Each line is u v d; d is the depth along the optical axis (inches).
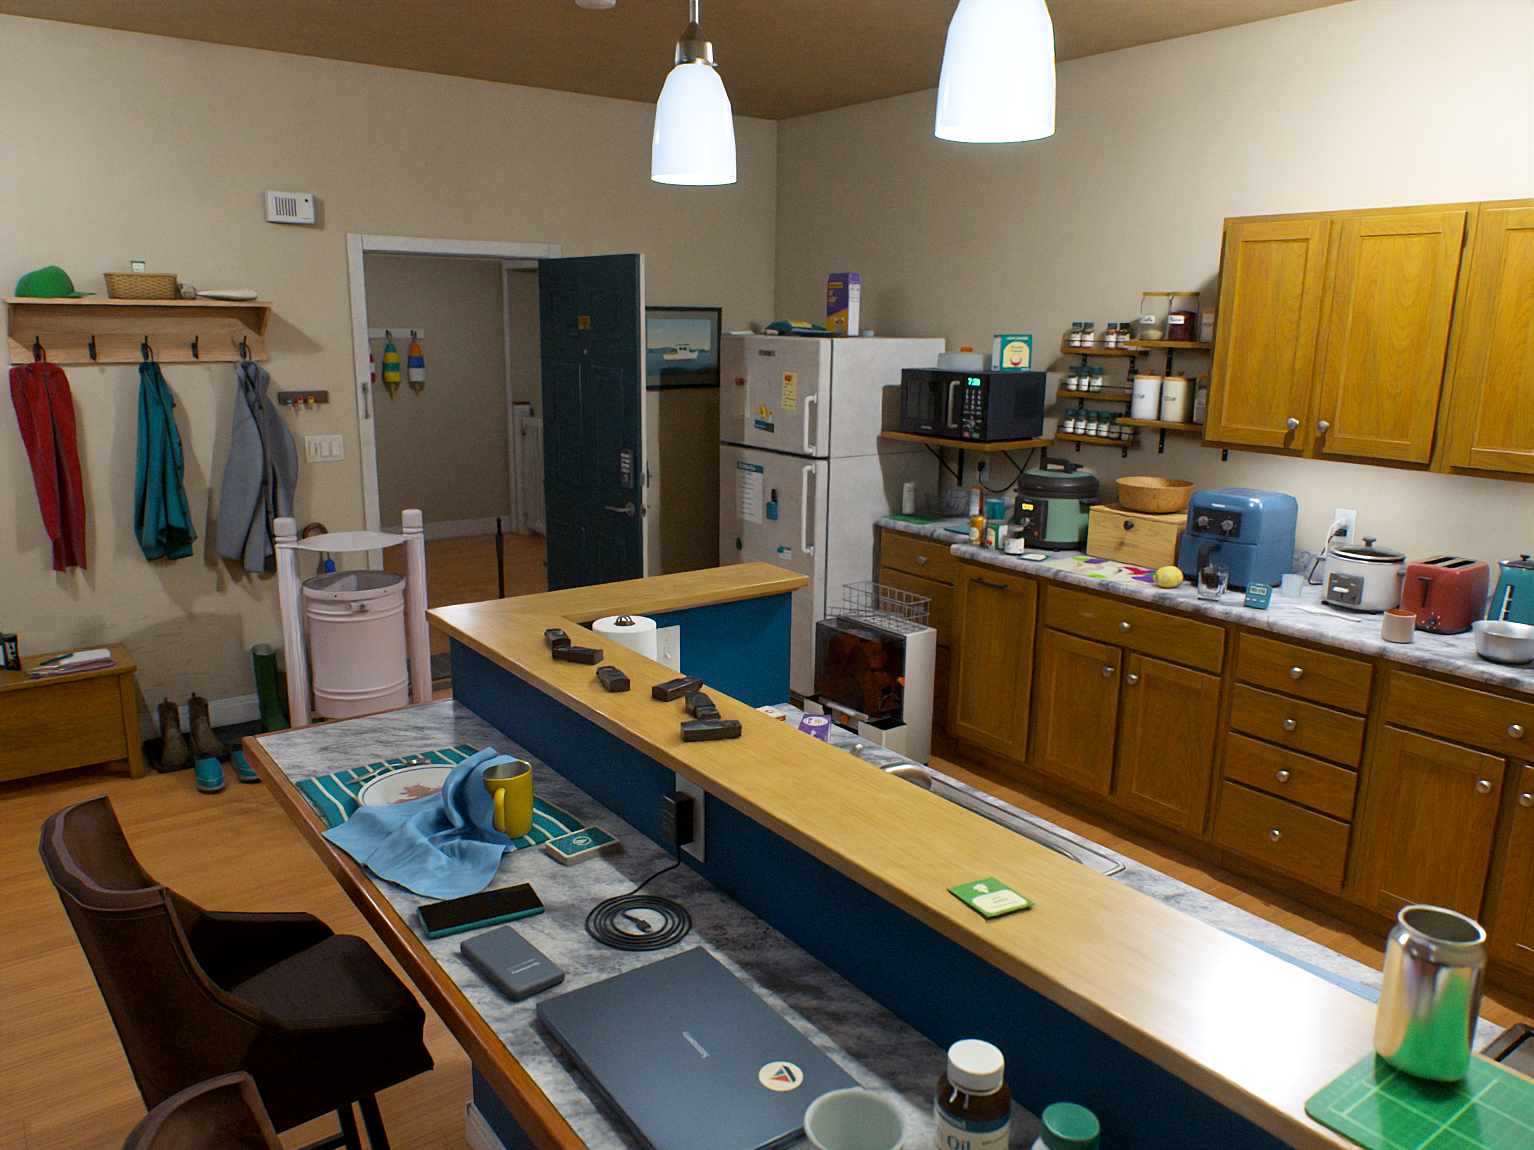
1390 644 125.47
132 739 172.40
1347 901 136.33
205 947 73.52
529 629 82.92
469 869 61.73
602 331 196.58
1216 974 40.36
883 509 203.53
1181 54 162.40
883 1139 39.73
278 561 162.35
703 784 57.56
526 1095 44.15
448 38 168.95
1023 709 169.17
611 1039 46.40
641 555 197.18
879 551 204.93
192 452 183.03
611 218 218.84
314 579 170.29
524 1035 47.82
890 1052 47.04
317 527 195.35
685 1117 41.96
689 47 66.75
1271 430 145.17
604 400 198.77
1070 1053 41.71
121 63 167.38
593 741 70.39
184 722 189.63
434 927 55.31
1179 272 166.95
